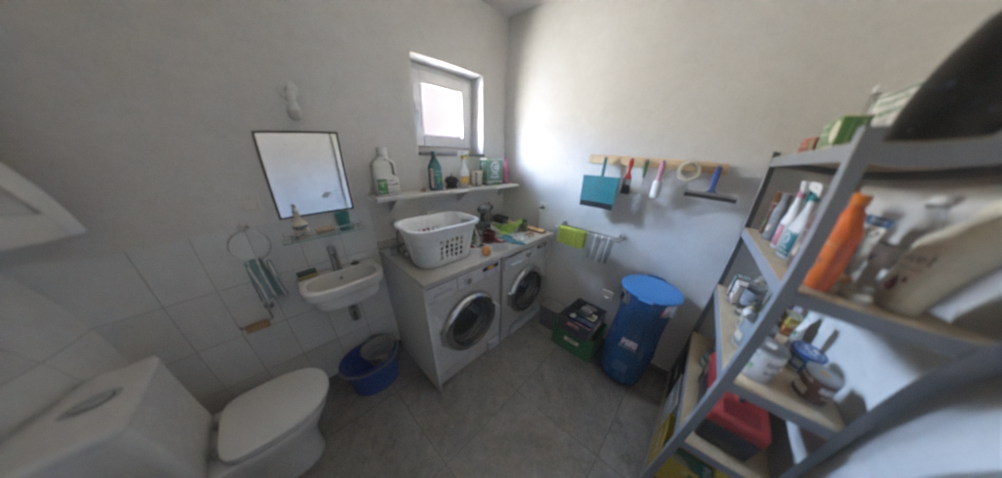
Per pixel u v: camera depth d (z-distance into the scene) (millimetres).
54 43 486
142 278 700
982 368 317
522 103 1750
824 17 661
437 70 1466
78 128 527
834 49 671
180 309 811
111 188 592
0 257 515
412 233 1066
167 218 718
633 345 1349
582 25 1282
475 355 1711
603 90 1335
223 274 905
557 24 1375
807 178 853
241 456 700
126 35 534
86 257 590
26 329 514
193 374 889
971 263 319
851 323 414
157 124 628
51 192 527
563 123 1580
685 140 1141
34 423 457
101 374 570
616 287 1686
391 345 1525
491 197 2092
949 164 287
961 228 329
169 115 643
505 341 1923
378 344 1563
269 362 1143
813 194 592
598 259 1575
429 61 1342
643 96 1206
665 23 1019
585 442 1211
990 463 298
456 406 1388
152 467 514
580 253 1815
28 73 479
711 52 943
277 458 840
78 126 526
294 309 1177
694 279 1311
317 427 1018
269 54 794
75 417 466
